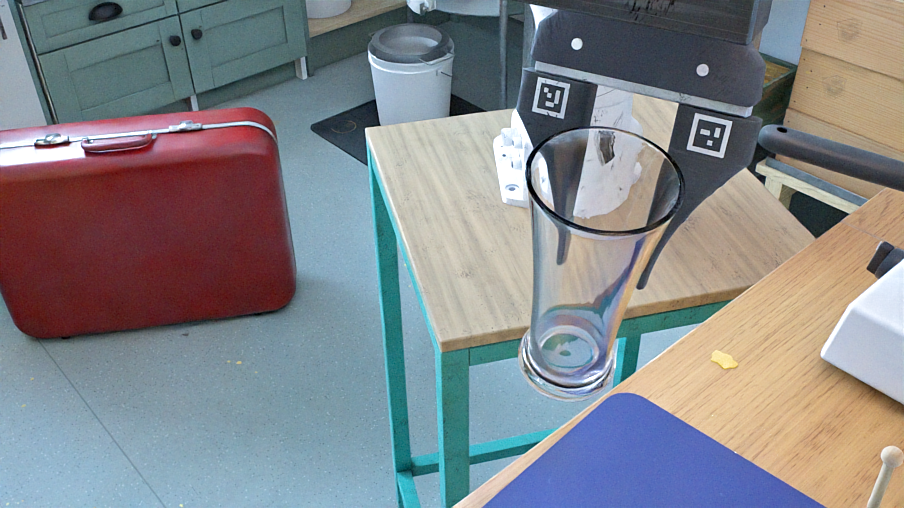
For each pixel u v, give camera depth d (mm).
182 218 1963
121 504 1751
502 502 642
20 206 1884
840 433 693
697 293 945
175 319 2129
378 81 2803
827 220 2477
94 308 2066
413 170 1151
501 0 2675
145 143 1895
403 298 2238
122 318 2099
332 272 2327
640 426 697
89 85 2696
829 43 1904
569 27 451
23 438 1891
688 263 986
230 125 1967
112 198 1907
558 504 639
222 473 1808
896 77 1826
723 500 640
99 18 2595
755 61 416
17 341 2134
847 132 1960
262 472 1808
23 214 1895
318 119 2990
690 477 657
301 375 2027
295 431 1894
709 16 352
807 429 696
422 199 1097
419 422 1909
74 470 1820
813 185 2065
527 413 1924
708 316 968
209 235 2001
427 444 1860
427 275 977
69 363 2071
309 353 2085
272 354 2084
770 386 734
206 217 1973
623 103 994
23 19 2501
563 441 686
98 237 1953
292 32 3085
